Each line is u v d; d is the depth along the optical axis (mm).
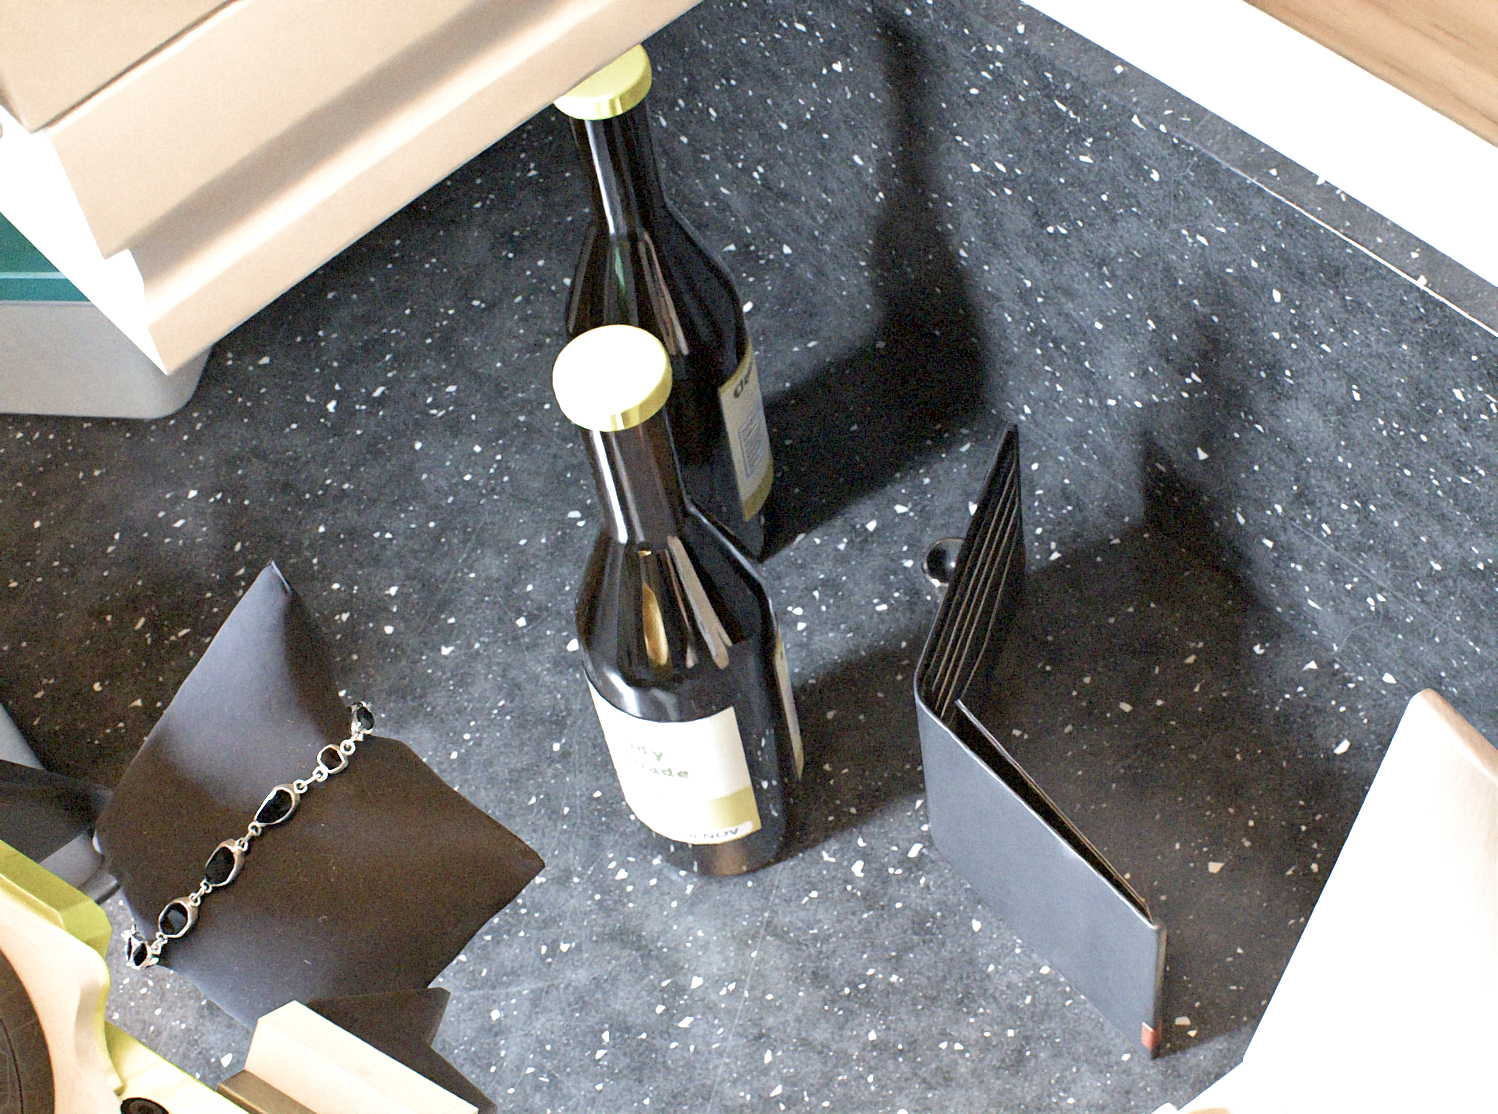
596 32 320
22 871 361
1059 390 835
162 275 292
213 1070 755
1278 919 748
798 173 882
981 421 884
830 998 750
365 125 303
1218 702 800
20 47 250
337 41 285
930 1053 734
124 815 440
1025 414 866
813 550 857
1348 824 766
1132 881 763
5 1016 341
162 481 911
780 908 771
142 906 437
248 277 300
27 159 277
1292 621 810
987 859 739
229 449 917
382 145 305
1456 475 681
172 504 903
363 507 891
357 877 417
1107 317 779
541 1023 754
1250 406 746
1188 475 803
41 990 347
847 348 913
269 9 274
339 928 420
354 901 418
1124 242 742
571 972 765
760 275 941
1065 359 818
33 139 267
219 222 294
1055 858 686
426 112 307
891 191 837
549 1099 738
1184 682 806
